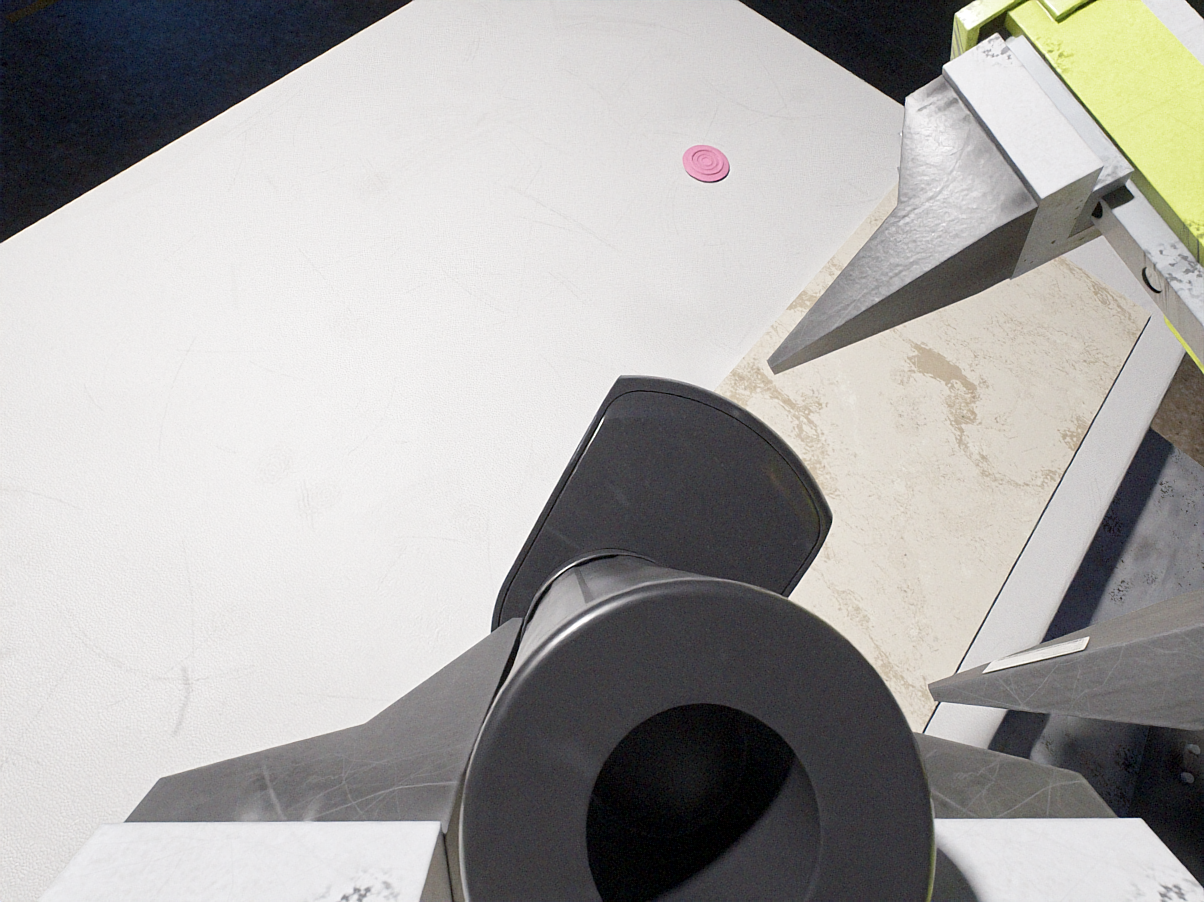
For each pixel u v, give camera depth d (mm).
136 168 413
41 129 1164
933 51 1515
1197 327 119
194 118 1210
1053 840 64
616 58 499
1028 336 432
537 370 387
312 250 403
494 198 434
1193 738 400
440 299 399
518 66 485
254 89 1253
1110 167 123
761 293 427
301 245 404
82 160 1148
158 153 420
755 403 390
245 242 401
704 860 52
